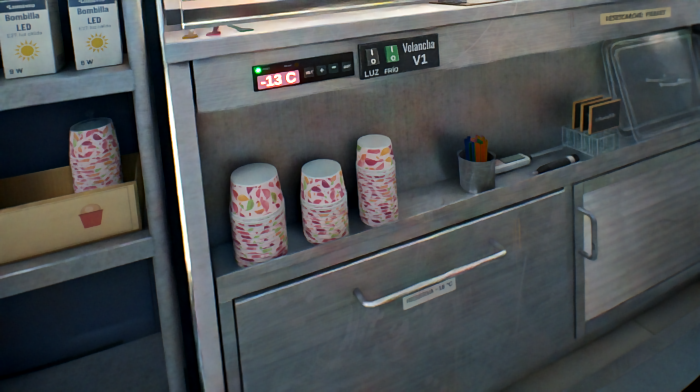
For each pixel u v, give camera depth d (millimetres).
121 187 630
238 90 602
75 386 690
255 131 716
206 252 597
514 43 781
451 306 755
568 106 980
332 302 669
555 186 842
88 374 712
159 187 626
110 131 654
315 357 663
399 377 723
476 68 877
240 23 715
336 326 674
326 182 679
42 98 565
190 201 586
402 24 679
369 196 724
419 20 690
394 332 714
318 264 663
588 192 887
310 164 726
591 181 876
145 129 611
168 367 644
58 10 661
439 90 847
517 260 807
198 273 595
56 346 749
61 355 752
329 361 673
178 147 577
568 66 973
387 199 722
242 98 605
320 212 679
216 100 592
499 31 766
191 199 586
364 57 665
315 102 753
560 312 858
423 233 732
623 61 988
